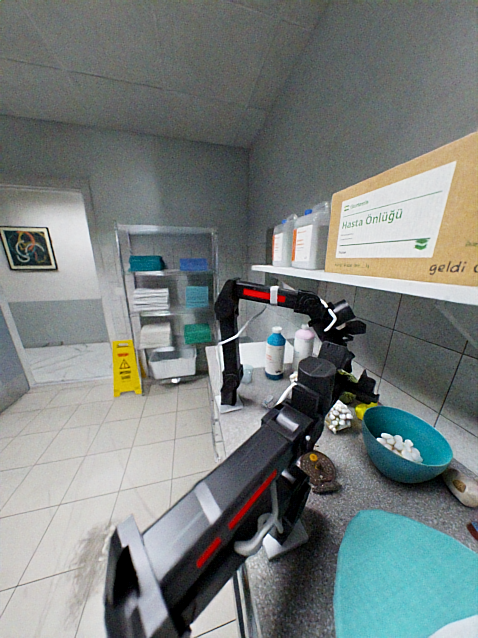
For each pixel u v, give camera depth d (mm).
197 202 2082
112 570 170
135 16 904
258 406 724
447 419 544
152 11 889
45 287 3027
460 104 471
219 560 217
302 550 352
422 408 608
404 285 329
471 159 250
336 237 501
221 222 2202
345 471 493
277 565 333
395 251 359
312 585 311
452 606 244
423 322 592
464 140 255
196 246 2204
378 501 427
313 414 317
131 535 176
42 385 2249
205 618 770
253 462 243
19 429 1648
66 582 851
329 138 922
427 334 583
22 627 735
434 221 296
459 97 472
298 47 1039
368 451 485
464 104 464
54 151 1671
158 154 1873
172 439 1605
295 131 1197
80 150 1715
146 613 135
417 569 277
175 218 2072
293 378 832
